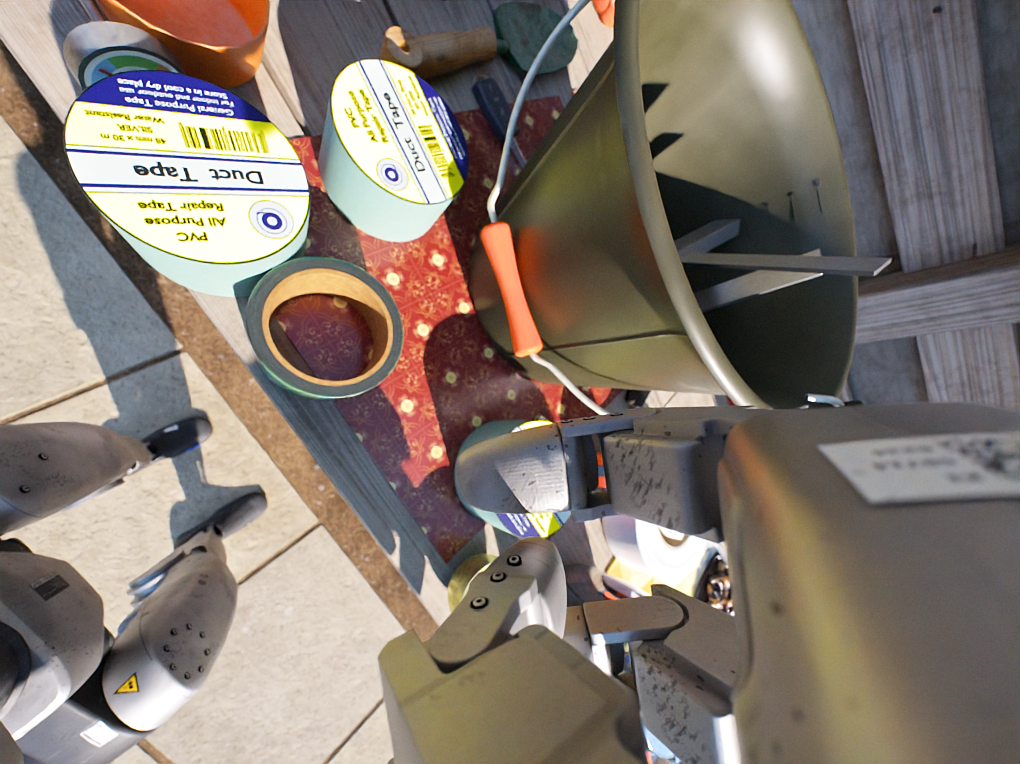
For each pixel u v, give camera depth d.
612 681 0.051
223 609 0.445
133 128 0.186
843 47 0.436
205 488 0.896
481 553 0.360
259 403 0.972
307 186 0.227
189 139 0.197
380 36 0.335
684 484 0.072
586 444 0.106
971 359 0.476
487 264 0.323
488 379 0.374
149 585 0.551
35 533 0.742
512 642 0.058
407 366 0.327
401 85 0.269
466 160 0.297
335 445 0.292
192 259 0.196
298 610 0.988
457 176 0.291
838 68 0.447
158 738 0.823
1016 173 0.400
